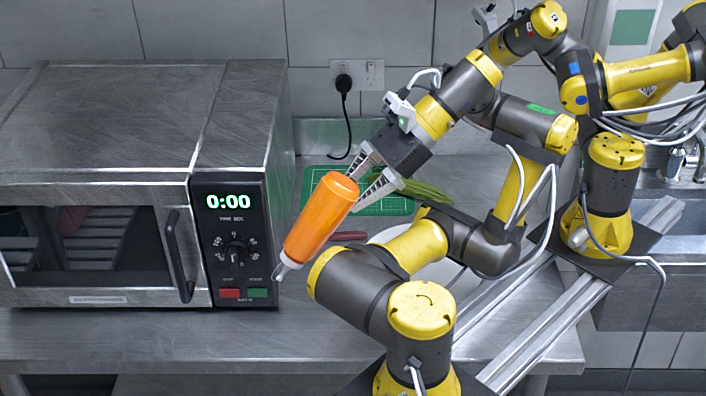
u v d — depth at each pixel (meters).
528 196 1.051
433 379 0.946
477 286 1.247
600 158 1.172
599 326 1.492
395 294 0.924
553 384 2.150
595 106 1.123
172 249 1.078
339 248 1.014
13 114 1.217
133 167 1.091
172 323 1.222
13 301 1.226
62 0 1.407
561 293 1.264
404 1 1.398
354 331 1.201
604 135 1.208
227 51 1.471
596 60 1.220
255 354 1.166
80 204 1.087
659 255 1.394
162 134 1.162
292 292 1.275
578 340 1.180
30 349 1.182
